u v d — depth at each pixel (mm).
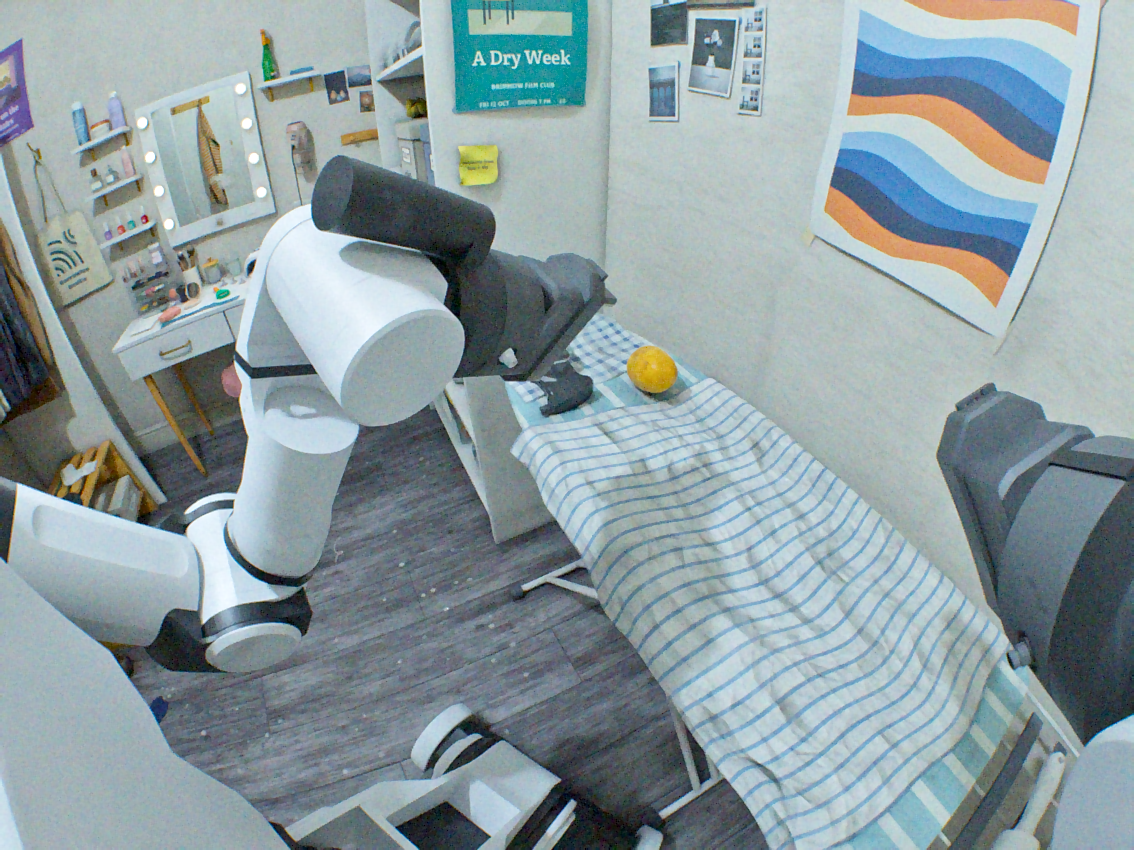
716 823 825
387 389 189
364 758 945
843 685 360
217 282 1547
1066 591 68
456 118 711
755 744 327
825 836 249
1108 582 53
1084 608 58
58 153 891
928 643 377
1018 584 92
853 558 475
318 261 181
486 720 1058
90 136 952
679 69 628
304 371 243
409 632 1250
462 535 1536
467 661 1189
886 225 443
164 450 1831
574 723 1056
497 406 1165
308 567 289
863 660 377
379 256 192
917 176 383
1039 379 327
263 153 1431
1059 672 62
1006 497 117
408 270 198
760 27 461
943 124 325
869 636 396
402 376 191
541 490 596
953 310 399
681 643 412
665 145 738
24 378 802
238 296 1393
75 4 568
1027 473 112
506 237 907
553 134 813
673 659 406
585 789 918
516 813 416
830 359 598
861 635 399
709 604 445
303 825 265
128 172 1101
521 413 688
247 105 1256
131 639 201
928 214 390
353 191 157
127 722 105
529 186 861
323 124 1495
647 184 825
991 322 362
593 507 543
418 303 176
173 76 1036
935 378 453
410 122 1024
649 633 432
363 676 1129
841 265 529
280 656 285
